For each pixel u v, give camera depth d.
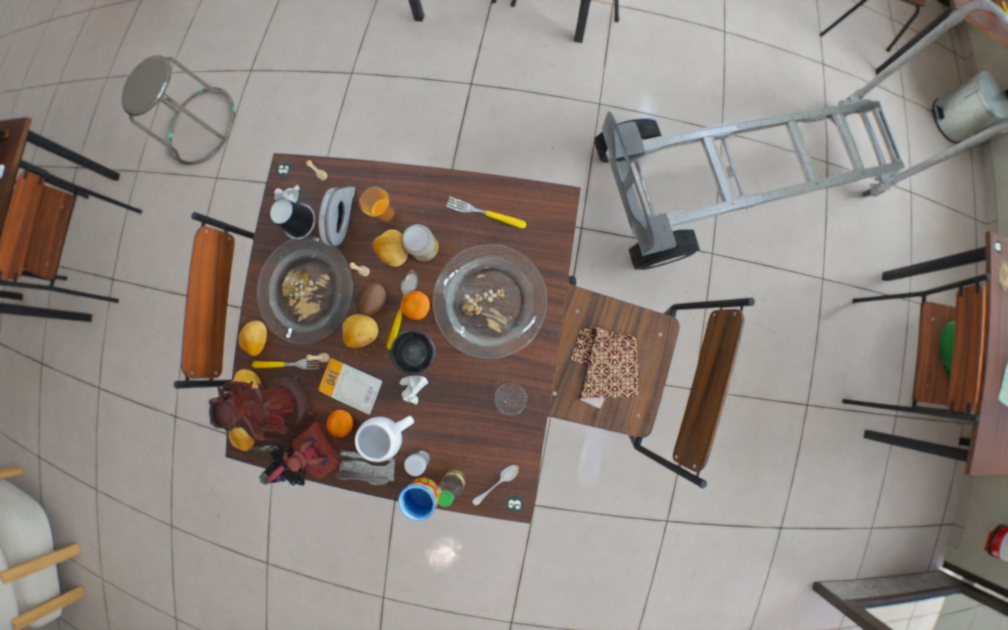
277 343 1.253
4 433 1.954
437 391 1.246
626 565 1.938
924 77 2.108
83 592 1.871
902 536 1.933
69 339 1.998
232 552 1.932
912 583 1.772
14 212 1.244
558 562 1.939
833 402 1.985
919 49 1.352
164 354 1.995
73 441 1.959
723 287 2.020
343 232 1.245
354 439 1.237
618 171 1.737
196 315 1.223
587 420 1.534
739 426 1.979
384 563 1.936
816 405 1.984
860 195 2.052
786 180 2.054
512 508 1.225
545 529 1.950
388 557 1.939
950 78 2.113
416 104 2.074
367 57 2.092
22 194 1.267
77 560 1.907
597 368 1.536
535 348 1.254
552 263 1.268
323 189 1.282
